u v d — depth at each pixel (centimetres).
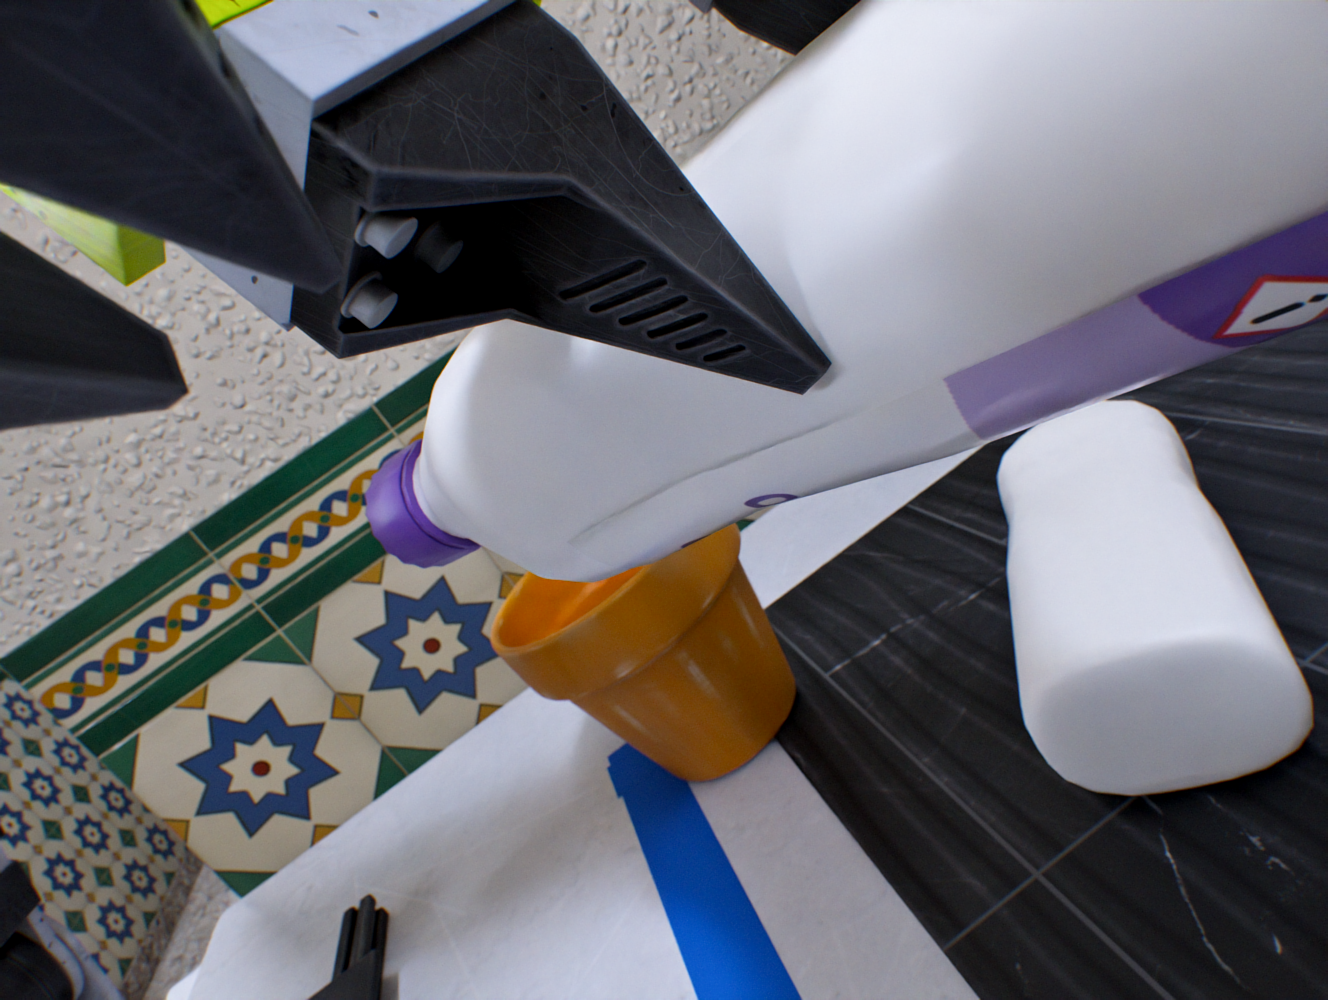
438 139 9.6
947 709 41.6
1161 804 31.4
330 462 83.9
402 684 89.3
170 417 80.0
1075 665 29.9
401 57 9.6
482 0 10.4
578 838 50.5
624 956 40.6
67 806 267.1
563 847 50.6
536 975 43.0
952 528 54.9
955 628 46.4
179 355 79.3
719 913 39.4
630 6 82.7
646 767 52.5
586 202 10.8
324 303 11.1
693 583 42.3
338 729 88.6
